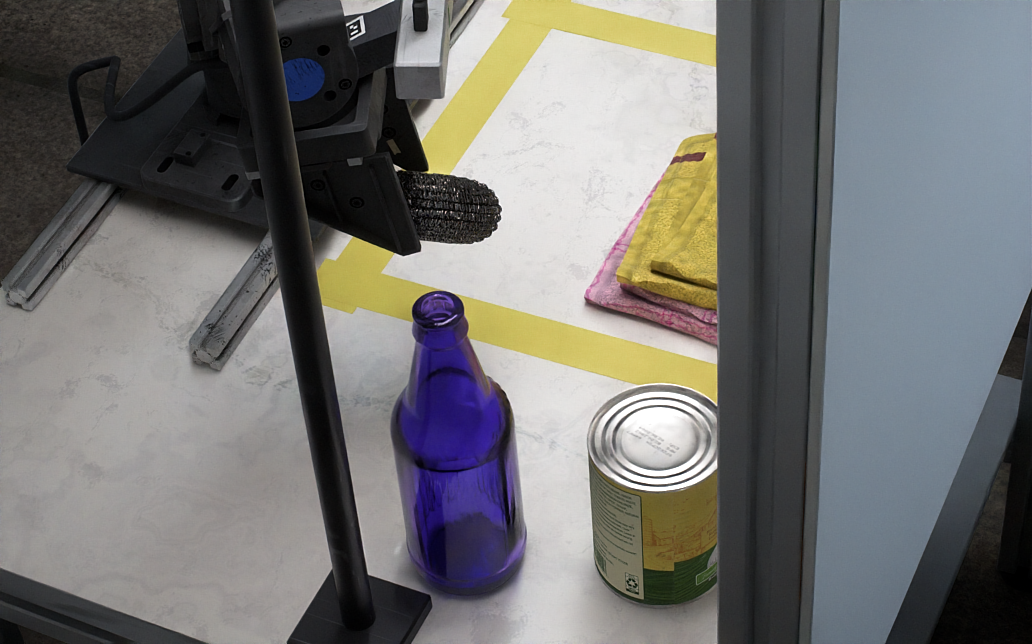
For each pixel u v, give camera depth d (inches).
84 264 60.43
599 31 66.24
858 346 39.68
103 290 59.71
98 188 61.31
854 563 44.60
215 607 52.28
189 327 58.64
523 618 51.72
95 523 54.17
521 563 52.84
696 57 65.24
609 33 66.16
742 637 43.25
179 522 54.10
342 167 51.10
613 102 64.05
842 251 36.66
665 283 57.17
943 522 79.90
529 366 57.19
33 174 108.83
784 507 40.26
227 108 61.47
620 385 56.61
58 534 53.97
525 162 62.48
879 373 42.06
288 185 42.25
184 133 61.77
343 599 50.41
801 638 42.54
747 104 34.54
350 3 67.70
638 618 51.58
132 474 55.22
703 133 62.98
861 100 35.33
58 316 59.11
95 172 61.42
